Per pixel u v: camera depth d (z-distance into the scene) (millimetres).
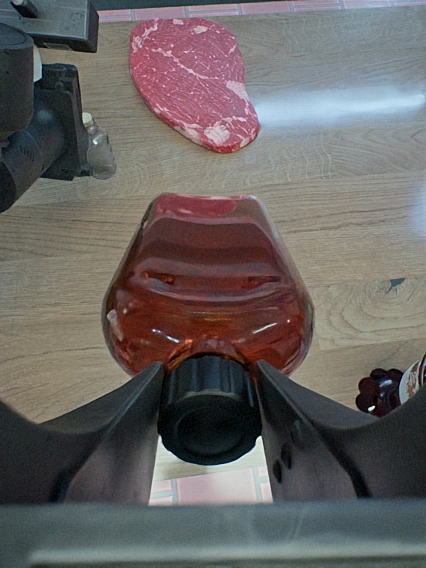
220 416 120
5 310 504
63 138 365
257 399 127
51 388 475
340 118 626
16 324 499
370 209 573
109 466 77
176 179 578
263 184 581
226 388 120
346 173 592
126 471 90
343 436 62
